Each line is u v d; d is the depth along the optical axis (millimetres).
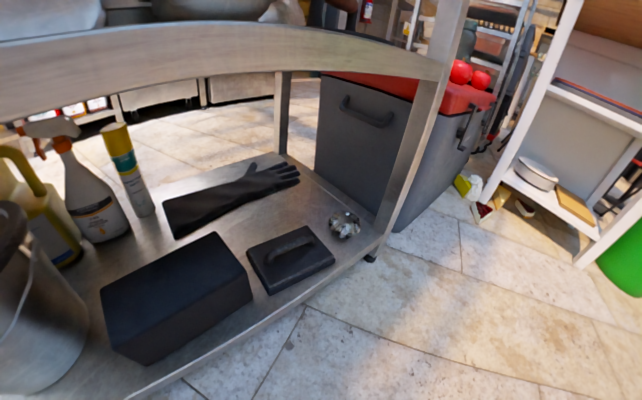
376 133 567
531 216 808
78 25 66
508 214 829
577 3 356
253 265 375
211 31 87
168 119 1230
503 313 455
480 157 1337
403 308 469
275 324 414
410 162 380
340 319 441
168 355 237
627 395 239
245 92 1525
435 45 269
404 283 526
